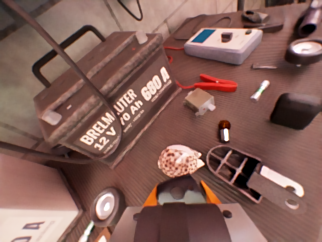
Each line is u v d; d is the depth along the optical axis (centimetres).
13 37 31.3
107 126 26.6
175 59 48.9
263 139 24.0
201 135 28.8
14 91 34.4
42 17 33.4
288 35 35.4
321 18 30.8
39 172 30.8
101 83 23.6
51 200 25.5
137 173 29.4
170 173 23.5
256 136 24.7
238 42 34.8
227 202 21.0
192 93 32.5
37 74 27.0
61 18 35.9
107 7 42.6
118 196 23.7
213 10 83.1
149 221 7.0
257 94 27.9
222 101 31.6
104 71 26.0
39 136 41.5
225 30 40.0
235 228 8.0
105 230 25.0
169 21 61.9
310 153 20.6
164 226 6.5
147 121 34.1
